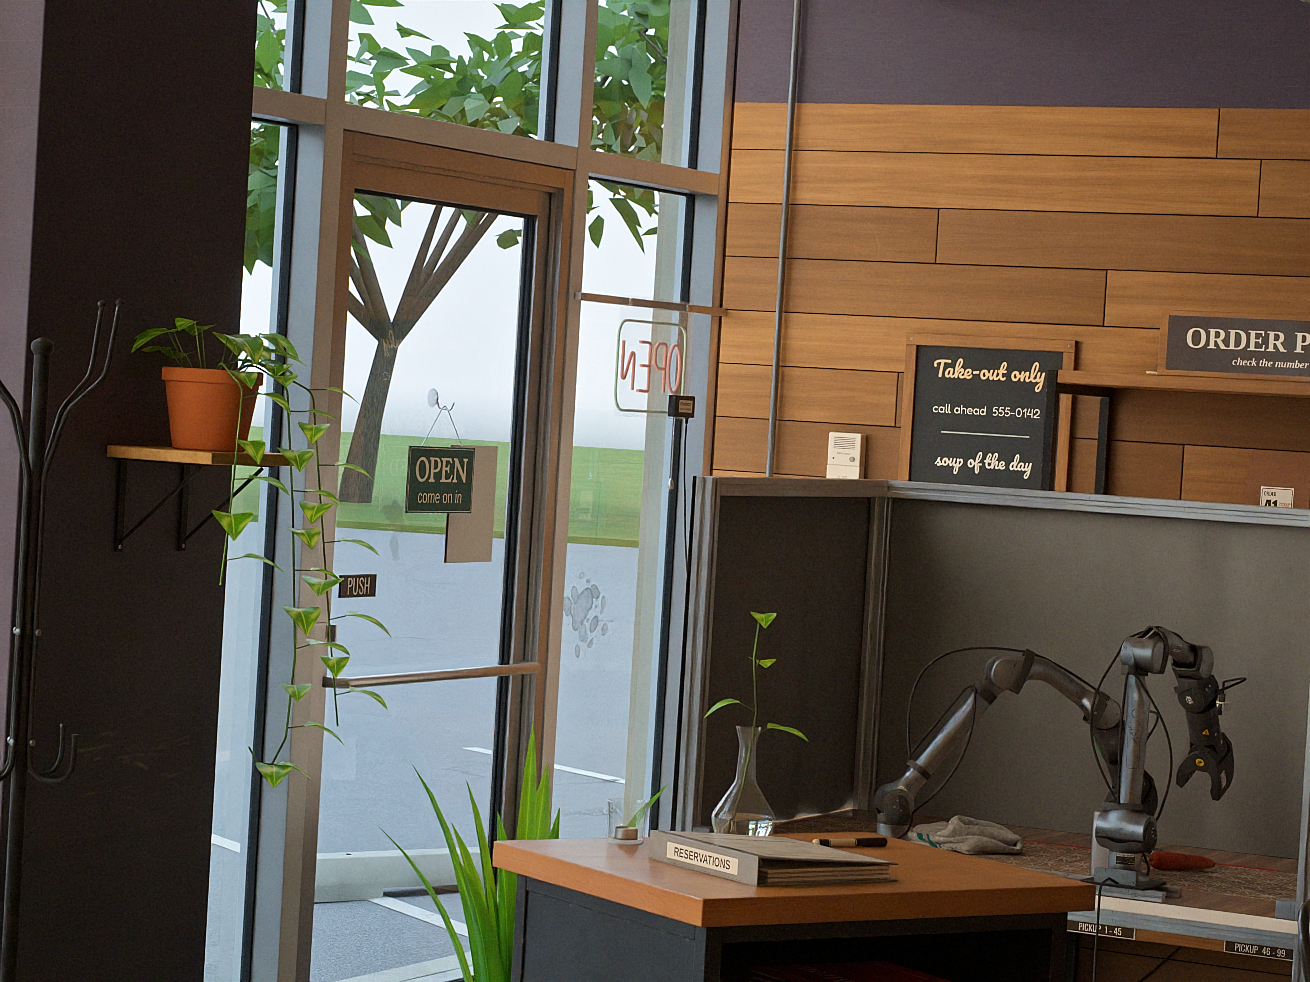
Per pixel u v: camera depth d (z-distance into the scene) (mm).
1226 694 7601
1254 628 7568
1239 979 8098
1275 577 7546
